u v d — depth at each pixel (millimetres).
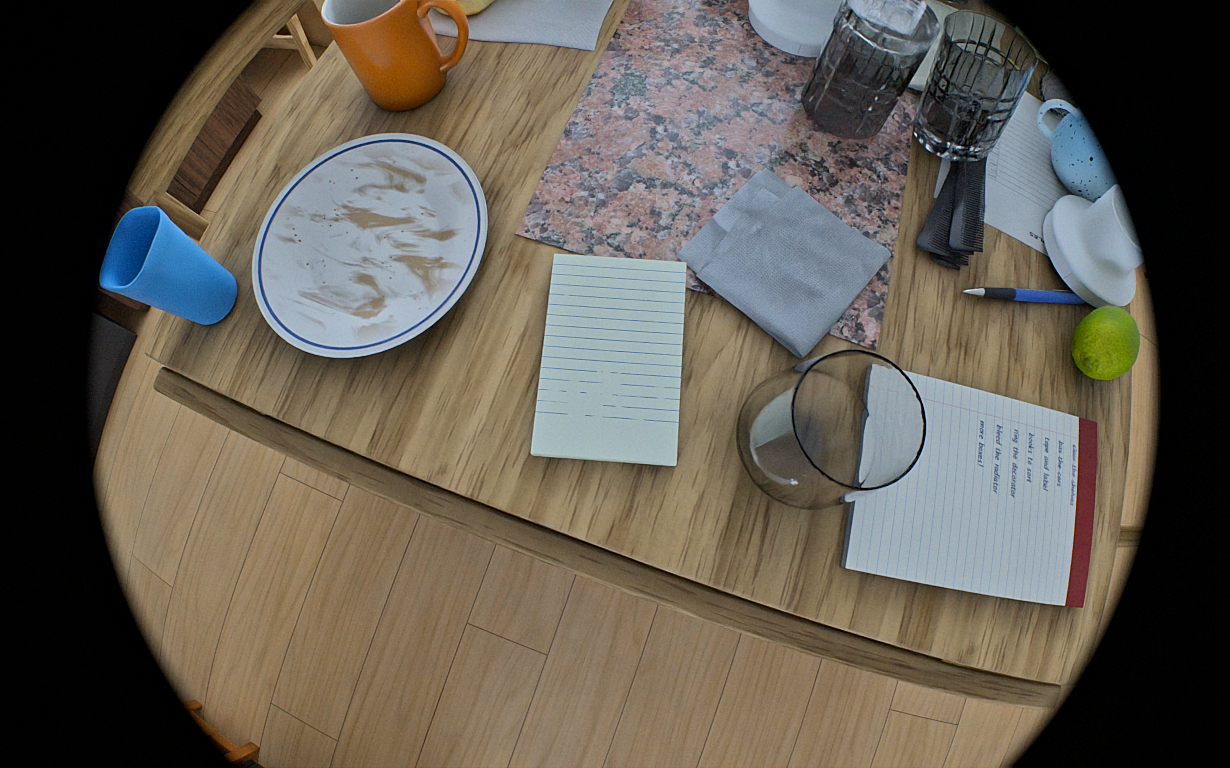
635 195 376
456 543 1032
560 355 336
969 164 371
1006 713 927
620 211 372
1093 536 312
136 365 1132
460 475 326
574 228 369
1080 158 338
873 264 349
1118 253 308
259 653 968
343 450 358
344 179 370
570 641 984
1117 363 297
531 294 357
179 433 1088
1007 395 338
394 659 973
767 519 319
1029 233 372
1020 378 341
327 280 355
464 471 327
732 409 336
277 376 343
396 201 371
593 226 369
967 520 309
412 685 960
